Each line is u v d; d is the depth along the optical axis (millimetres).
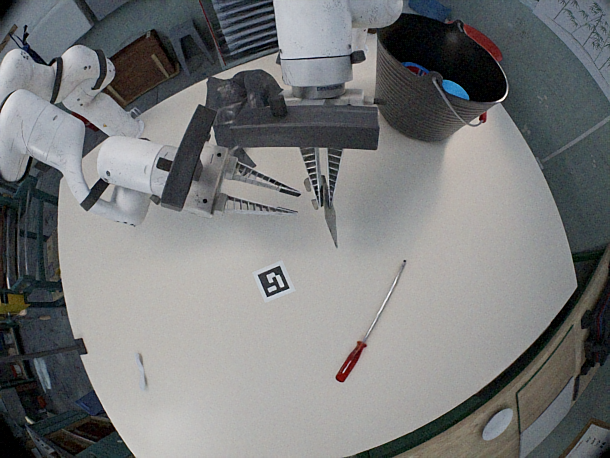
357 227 495
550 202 506
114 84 1301
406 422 382
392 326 445
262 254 483
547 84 636
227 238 492
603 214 533
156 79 1556
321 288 466
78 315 432
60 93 219
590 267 657
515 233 485
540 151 891
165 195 194
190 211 283
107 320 436
